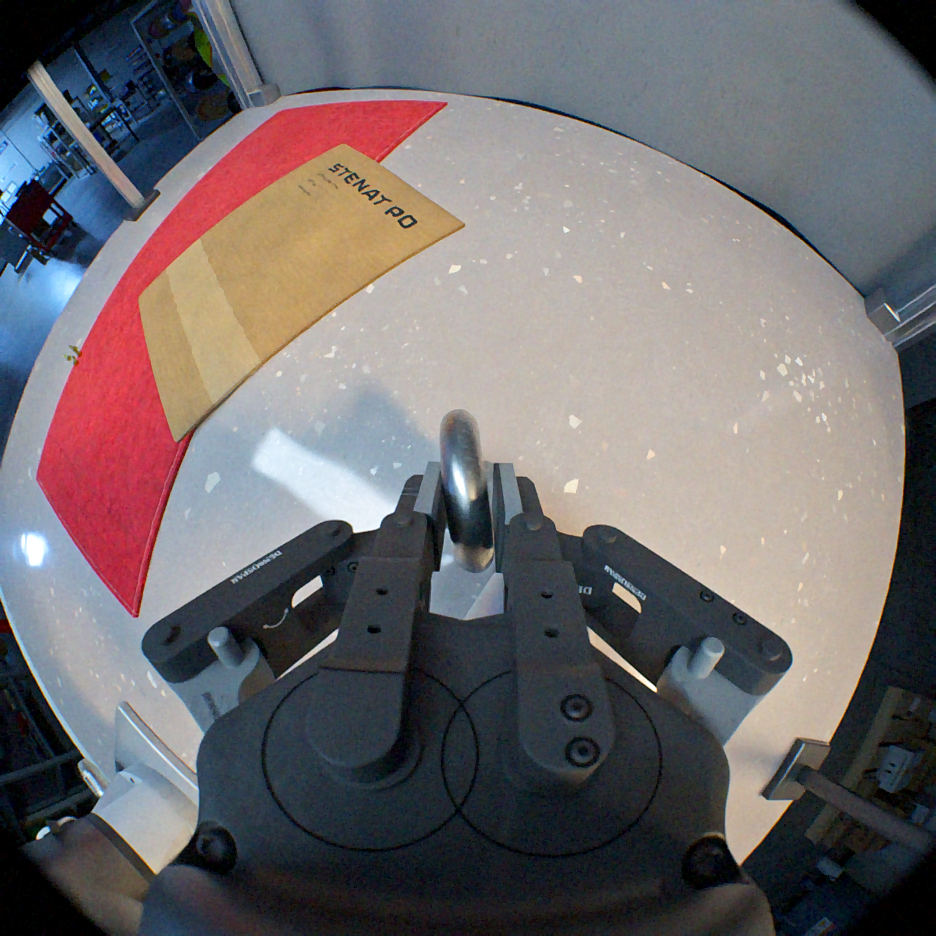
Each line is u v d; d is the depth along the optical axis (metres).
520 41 0.209
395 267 0.236
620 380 0.216
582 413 0.212
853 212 0.175
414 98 0.302
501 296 0.229
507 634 0.059
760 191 0.250
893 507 0.193
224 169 0.282
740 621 0.055
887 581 0.180
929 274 0.136
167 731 0.167
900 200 0.108
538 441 0.209
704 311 0.228
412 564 0.067
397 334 0.224
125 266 0.263
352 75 0.298
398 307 0.229
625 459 0.206
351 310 0.229
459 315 0.226
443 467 0.110
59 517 0.197
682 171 0.268
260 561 0.071
